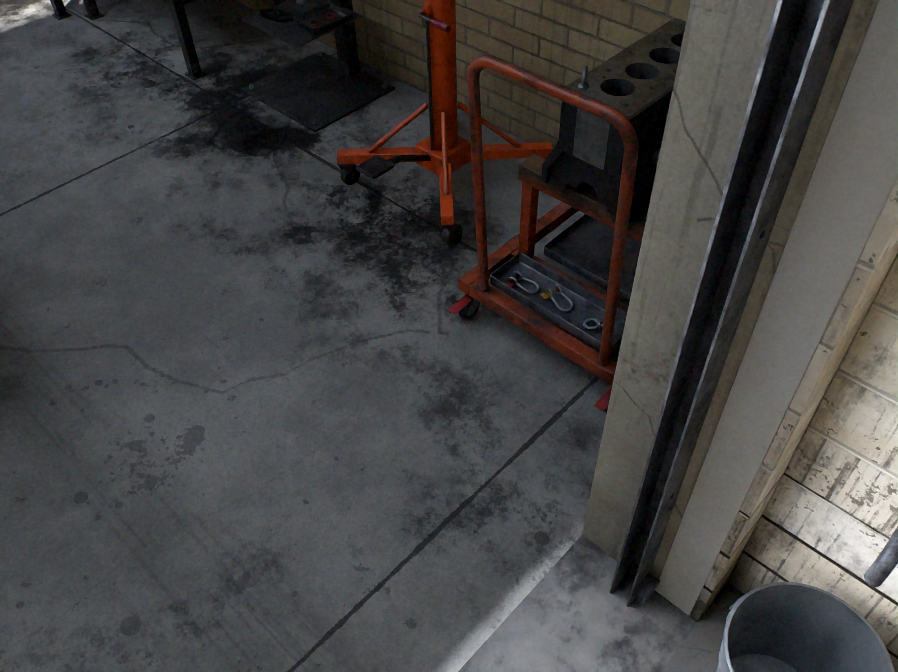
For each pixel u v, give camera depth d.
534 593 1.699
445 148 2.457
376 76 3.232
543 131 2.799
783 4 0.762
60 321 2.294
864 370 1.156
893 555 1.085
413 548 1.777
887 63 0.789
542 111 2.749
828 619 1.447
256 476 1.916
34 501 1.880
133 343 2.228
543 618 1.661
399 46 3.092
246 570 1.748
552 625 1.650
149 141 2.934
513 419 2.020
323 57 3.330
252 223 2.589
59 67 3.334
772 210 0.944
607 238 2.282
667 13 2.209
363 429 2.007
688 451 1.310
